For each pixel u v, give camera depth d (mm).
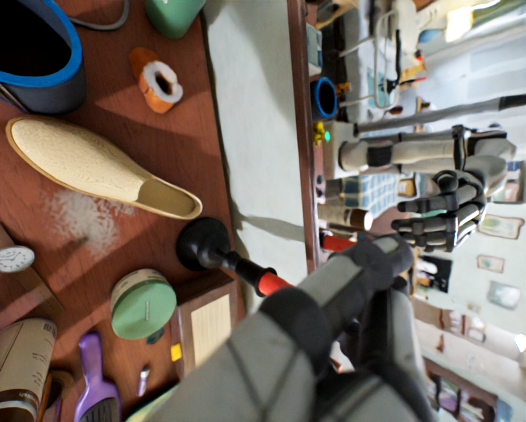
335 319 74
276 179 395
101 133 342
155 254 414
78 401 341
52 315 317
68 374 329
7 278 285
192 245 436
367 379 62
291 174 362
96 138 310
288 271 429
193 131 448
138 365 409
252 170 448
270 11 320
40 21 234
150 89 337
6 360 233
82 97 294
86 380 342
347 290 82
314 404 56
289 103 331
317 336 66
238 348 60
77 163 284
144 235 398
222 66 448
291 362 58
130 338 329
